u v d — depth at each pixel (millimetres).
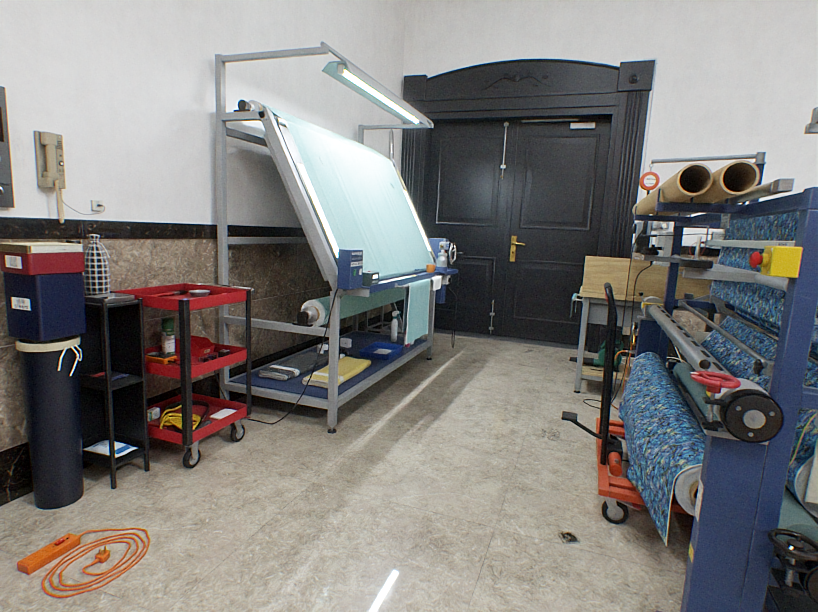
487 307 5268
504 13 4669
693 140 4273
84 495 1930
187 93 2491
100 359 2133
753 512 1200
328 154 2935
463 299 5344
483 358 4342
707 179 1352
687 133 4282
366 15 4210
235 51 2781
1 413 1806
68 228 1961
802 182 4047
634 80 4306
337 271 2505
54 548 1573
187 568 1554
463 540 1764
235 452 2350
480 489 2120
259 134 3045
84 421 2091
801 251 1090
